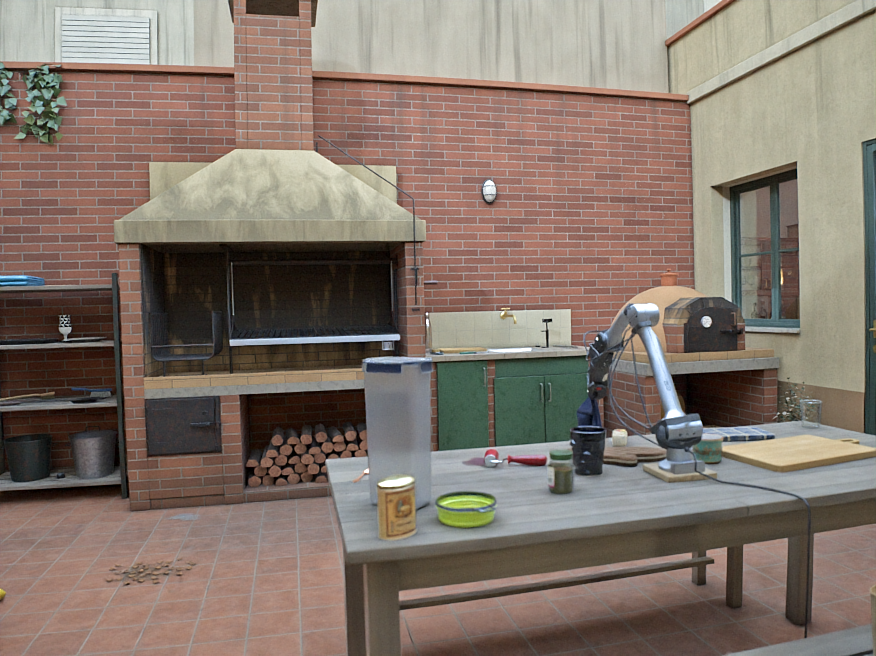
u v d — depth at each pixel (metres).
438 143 5.112
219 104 4.725
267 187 4.180
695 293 4.804
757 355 4.586
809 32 4.196
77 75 4.492
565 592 2.686
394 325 4.807
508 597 2.657
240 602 2.651
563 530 1.325
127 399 3.894
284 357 4.766
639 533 1.434
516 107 5.252
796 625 2.308
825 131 4.166
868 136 3.837
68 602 2.639
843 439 1.960
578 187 5.394
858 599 2.480
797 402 4.292
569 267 5.394
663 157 5.571
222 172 4.171
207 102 4.705
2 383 4.435
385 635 1.286
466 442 4.601
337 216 4.171
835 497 1.485
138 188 4.613
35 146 4.443
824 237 4.221
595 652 2.198
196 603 2.641
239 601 2.660
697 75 5.495
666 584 2.723
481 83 5.138
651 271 5.571
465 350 4.770
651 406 4.398
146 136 4.614
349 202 4.244
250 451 4.765
